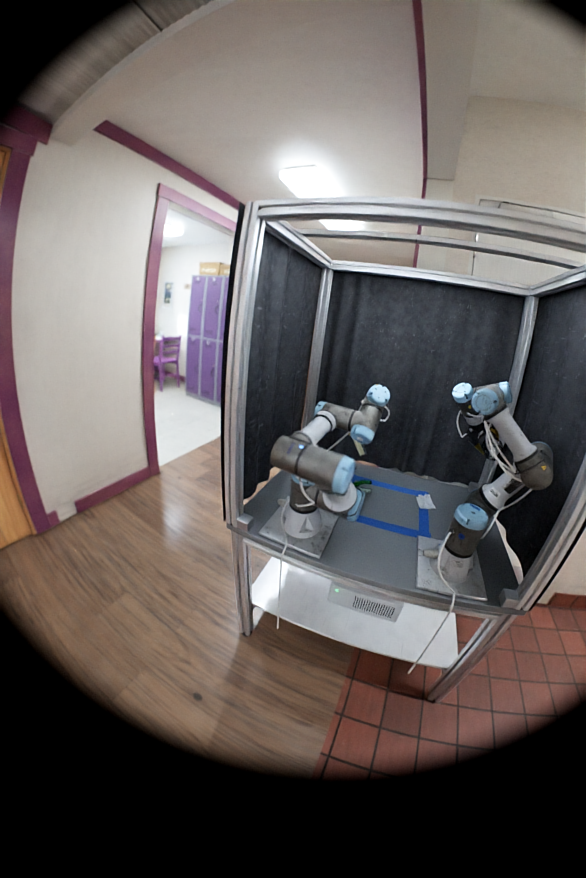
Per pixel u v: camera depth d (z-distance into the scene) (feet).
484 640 1.658
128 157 3.586
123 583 2.834
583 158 2.446
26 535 2.727
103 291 3.956
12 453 2.629
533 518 2.075
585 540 2.967
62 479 3.499
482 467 3.348
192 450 7.201
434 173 3.063
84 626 1.974
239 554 2.328
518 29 1.566
